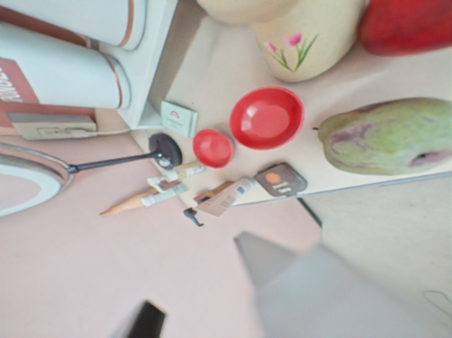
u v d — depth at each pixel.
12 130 0.287
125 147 0.430
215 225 0.479
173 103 0.266
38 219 0.259
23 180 0.180
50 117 0.284
